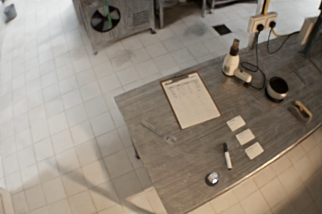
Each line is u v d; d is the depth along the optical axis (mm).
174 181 1026
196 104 1226
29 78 2452
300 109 1146
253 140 1114
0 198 1537
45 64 2552
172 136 1138
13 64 2609
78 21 2862
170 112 1211
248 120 1173
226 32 2730
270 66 1368
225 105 1224
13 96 2326
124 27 2470
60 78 2419
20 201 1714
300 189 1712
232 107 1217
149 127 1157
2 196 1570
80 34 2798
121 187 1808
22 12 3322
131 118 1199
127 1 2207
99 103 2227
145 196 1767
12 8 3074
